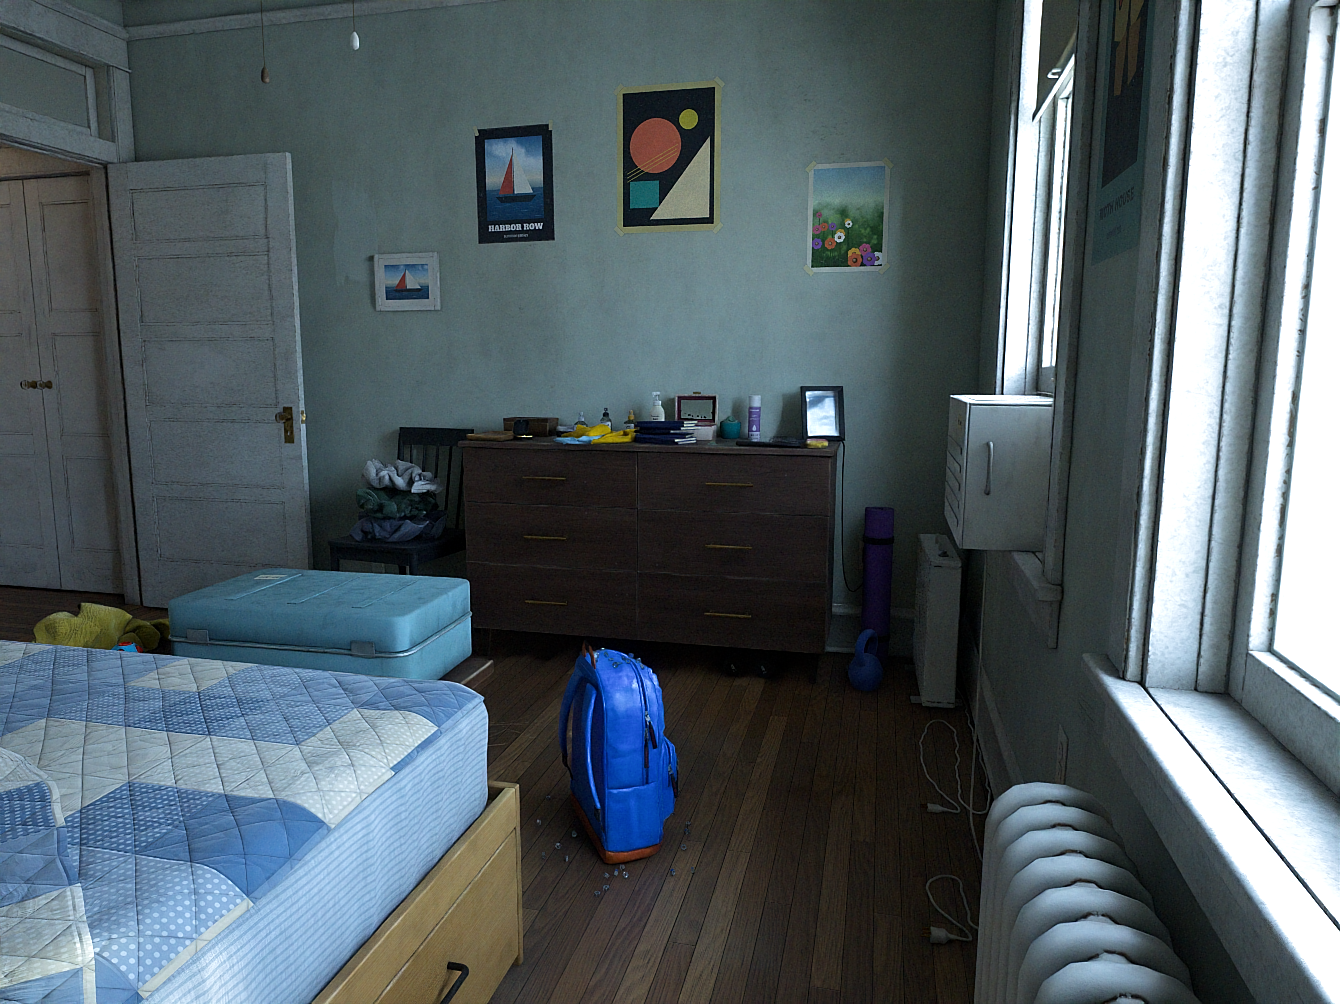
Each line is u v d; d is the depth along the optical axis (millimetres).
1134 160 1309
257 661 1846
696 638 3280
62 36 3696
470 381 3853
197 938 925
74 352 4336
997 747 2402
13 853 1013
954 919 1857
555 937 1797
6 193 4294
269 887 1027
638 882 1991
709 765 2582
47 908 908
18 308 4380
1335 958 626
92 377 4332
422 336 3877
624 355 3674
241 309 3893
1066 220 1695
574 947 1766
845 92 3329
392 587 2000
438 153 3742
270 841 1074
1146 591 1165
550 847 2137
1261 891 708
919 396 3420
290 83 3858
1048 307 2546
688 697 3116
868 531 3369
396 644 1780
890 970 1699
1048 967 864
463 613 2043
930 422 3424
